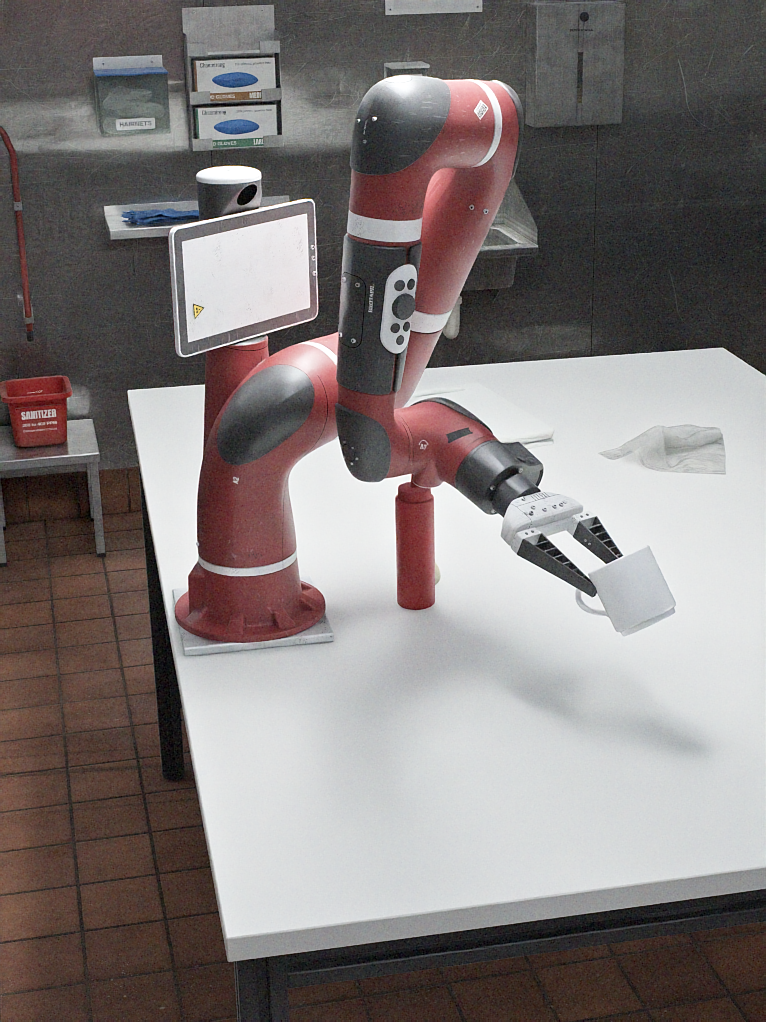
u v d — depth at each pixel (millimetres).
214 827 1743
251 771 1853
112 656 4154
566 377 3326
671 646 2139
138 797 3501
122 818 3421
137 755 3673
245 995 1596
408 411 2031
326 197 4913
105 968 2940
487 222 2017
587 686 2036
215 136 4702
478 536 2516
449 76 4867
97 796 3507
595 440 2943
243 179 1990
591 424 3031
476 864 1668
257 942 1564
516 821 1743
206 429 2125
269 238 2064
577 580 1902
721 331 5370
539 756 1874
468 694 2022
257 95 4687
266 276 2075
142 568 4696
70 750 3699
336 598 2304
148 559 3373
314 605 2216
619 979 2885
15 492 5014
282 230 2079
